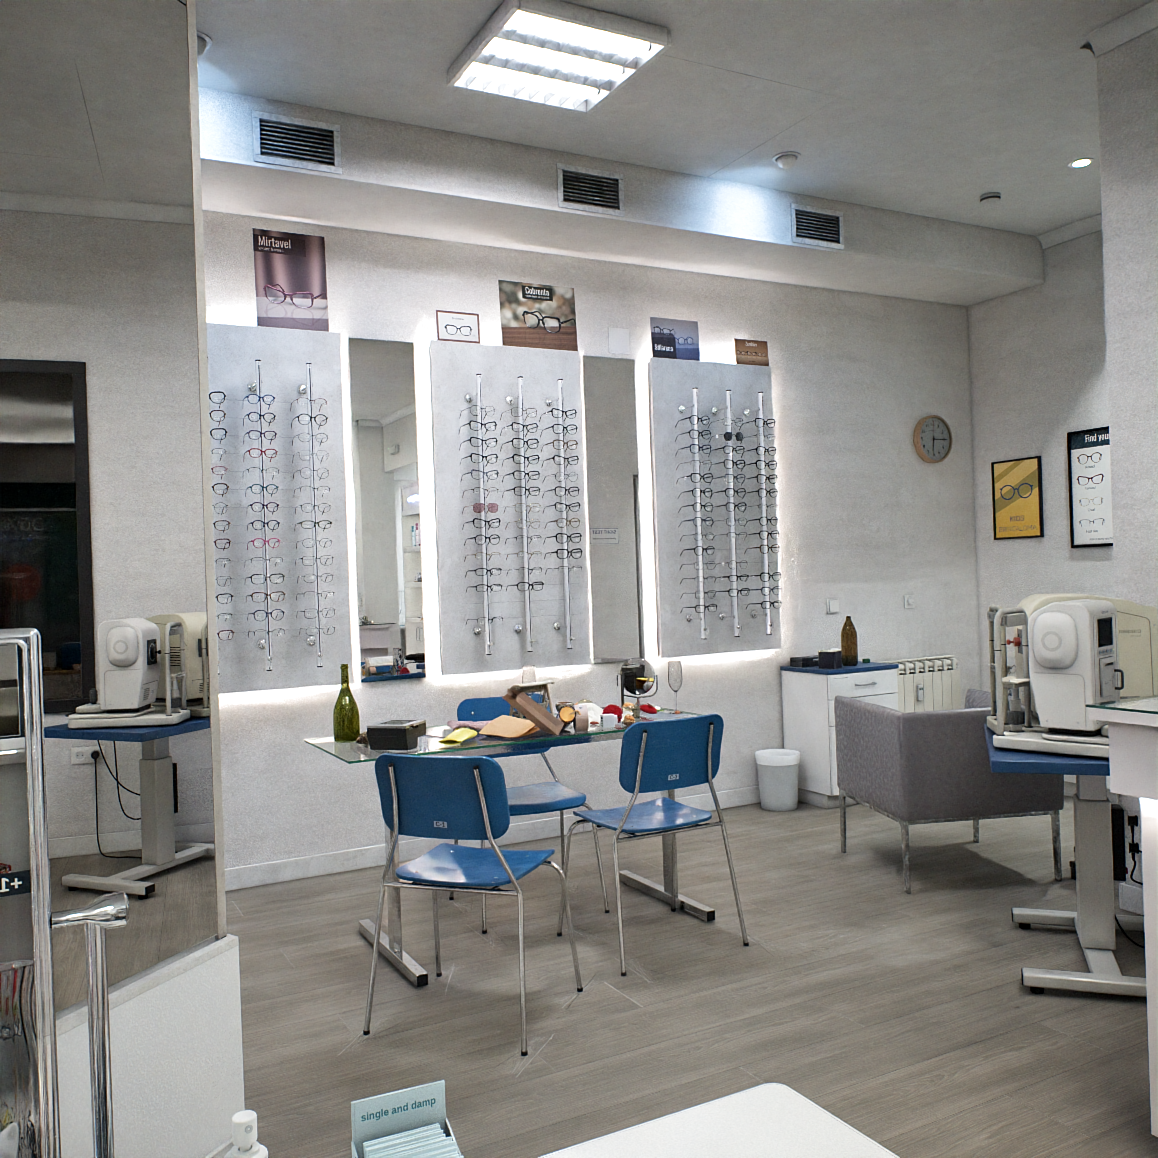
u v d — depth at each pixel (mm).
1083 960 3440
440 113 4343
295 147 4422
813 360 6194
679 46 3861
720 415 5762
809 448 6170
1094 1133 2403
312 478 4562
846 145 4823
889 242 5712
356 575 4885
